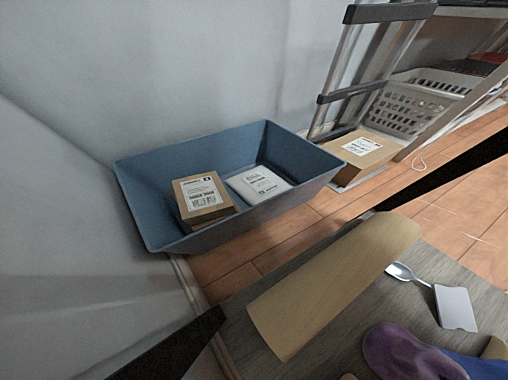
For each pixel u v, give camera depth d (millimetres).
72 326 164
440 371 203
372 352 269
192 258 556
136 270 312
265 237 605
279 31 473
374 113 885
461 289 324
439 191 751
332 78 491
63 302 171
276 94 643
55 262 191
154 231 394
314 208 688
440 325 306
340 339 294
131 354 196
